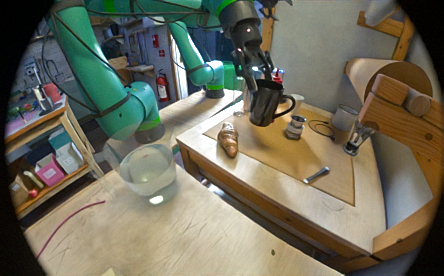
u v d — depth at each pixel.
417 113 0.085
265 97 0.321
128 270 0.174
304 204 0.288
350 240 0.213
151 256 0.199
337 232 0.231
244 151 0.422
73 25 0.188
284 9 0.594
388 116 0.112
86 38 0.226
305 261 0.197
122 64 1.983
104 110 0.311
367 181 0.328
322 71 0.652
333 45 0.551
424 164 0.157
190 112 0.837
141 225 0.240
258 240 0.232
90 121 2.289
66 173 1.022
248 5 0.258
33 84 1.488
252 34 0.284
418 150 0.097
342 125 0.529
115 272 0.152
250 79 0.310
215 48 3.468
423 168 0.157
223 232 0.244
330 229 0.238
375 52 0.438
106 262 0.174
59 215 0.215
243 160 0.393
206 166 0.440
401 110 0.099
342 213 0.262
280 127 0.535
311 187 0.323
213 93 1.008
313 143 0.463
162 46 1.357
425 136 0.087
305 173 0.358
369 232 0.217
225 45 3.416
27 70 1.270
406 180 0.230
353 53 0.509
